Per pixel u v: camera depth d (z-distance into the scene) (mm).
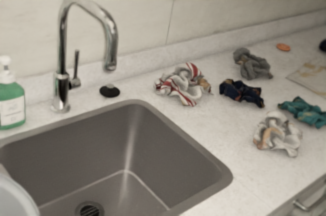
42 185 1069
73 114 1061
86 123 1065
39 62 1037
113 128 1146
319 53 1669
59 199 1132
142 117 1161
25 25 956
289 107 1194
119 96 1166
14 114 951
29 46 993
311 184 991
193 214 840
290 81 1416
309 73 1491
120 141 1194
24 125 992
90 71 1147
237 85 1276
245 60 1417
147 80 1267
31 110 1047
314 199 1350
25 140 959
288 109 1214
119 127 1161
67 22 939
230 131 1108
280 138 1083
